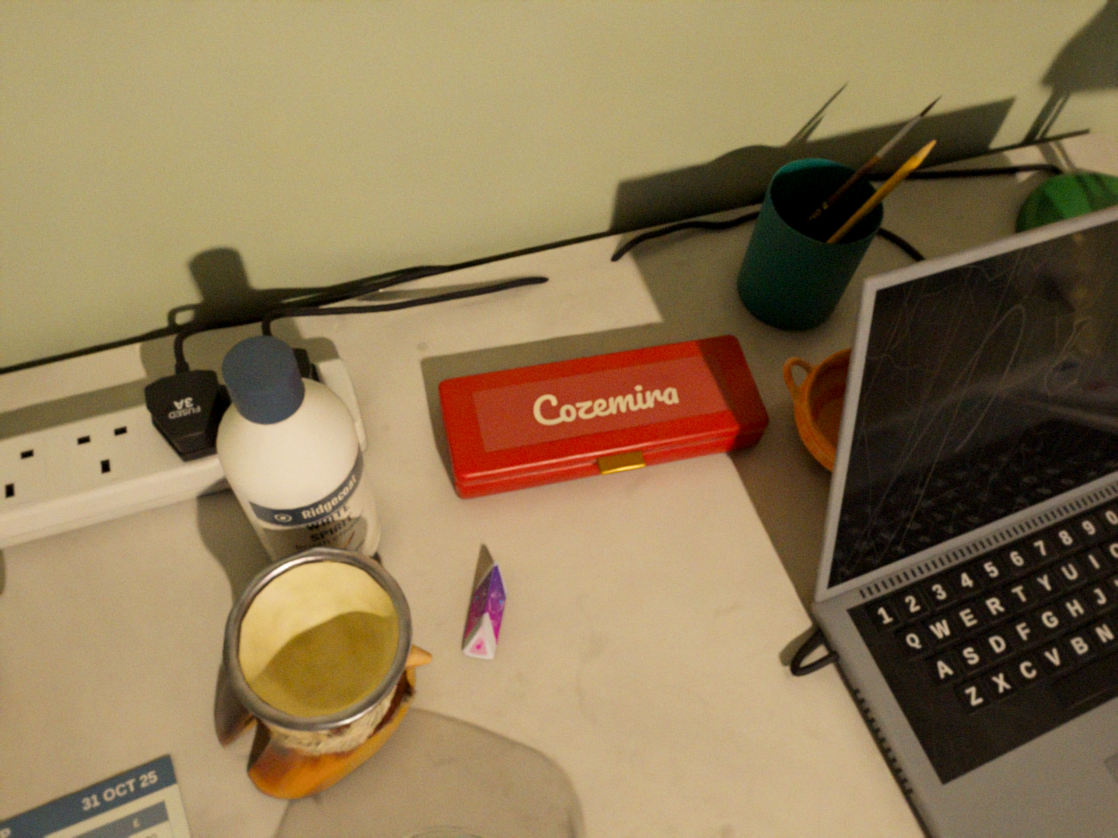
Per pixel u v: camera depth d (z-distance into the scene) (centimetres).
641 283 68.6
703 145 68.1
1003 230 74.5
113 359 61.9
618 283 68.5
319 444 43.8
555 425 57.8
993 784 49.6
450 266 70.1
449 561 56.2
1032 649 53.9
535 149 62.5
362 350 63.7
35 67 45.2
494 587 54.0
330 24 49.1
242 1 46.2
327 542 49.4
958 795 49.2
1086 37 72.3
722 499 59.8
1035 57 72.3
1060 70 75.0
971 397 48.6
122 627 52.5
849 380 44.3
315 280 66.2
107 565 54.4
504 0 51.6
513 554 56.7
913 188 76.2
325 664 47.8
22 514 52.1
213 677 51.5
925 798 49.0
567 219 70.1
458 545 56.8
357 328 64.7
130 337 64.4
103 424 55.3
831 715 52.9
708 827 49.3
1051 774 50.2
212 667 51.8
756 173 73.1
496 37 53.6
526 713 51.8
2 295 57.0
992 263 43.2
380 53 51.8
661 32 57.4
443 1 50.3
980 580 56.0
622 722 51.9
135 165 52.4
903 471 50.0
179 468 54.2
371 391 62.1
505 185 64.5
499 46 54.2
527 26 53.6
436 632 53.8
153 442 54.9
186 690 51.0
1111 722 52.0
